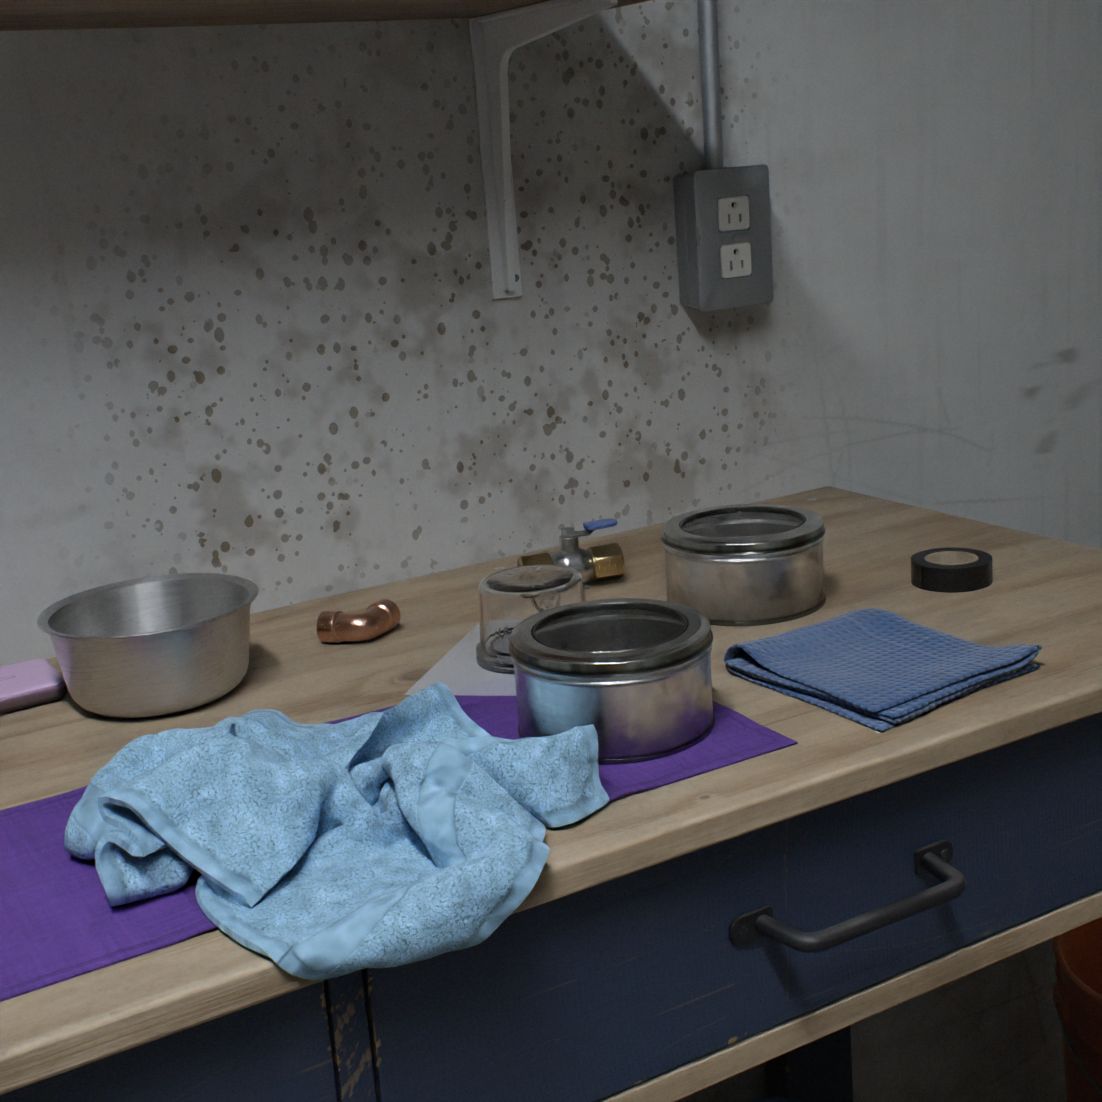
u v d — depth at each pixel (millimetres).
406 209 1291
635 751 909
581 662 896
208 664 1048
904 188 1557
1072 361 1720
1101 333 1736
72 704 1094
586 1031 865
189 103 1187
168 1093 743
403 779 807
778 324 1507
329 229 1261
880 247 1554
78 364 1179
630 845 816
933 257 1592
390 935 725
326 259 1264
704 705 935
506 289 1341
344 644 1180
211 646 1046
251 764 795
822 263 1521
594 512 1438
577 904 846
